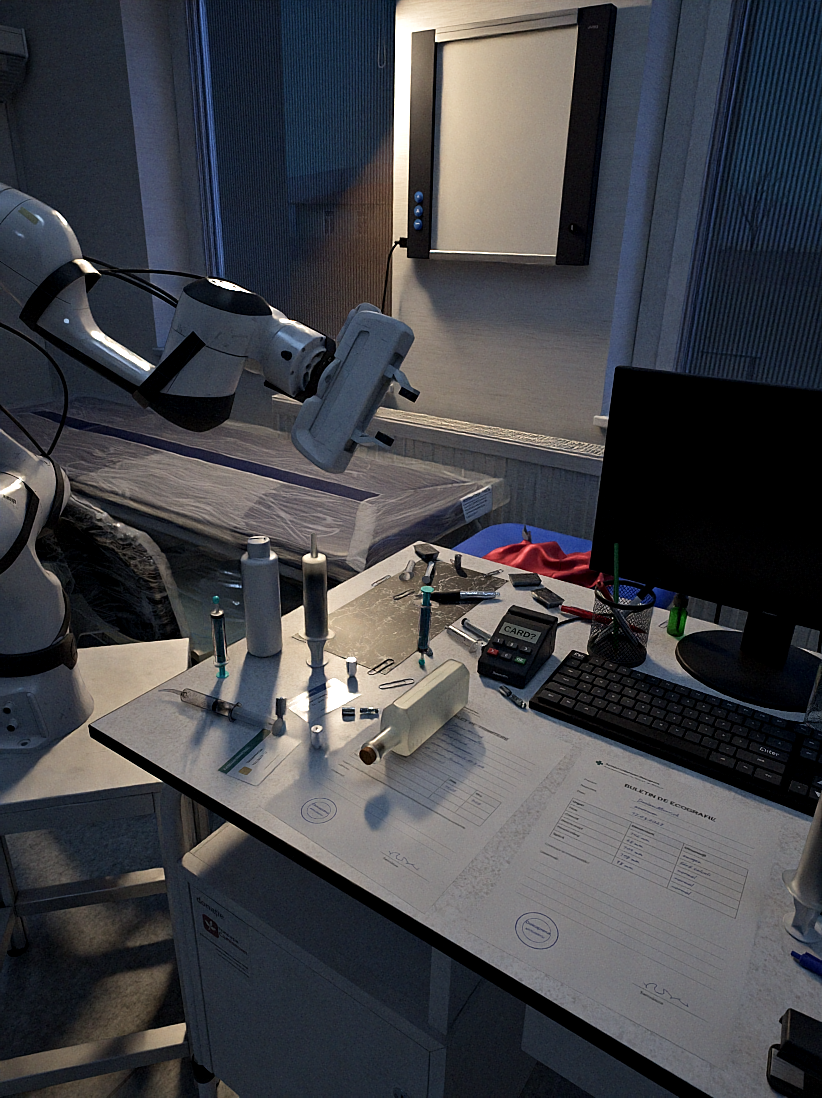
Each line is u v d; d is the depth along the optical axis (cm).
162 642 134.0
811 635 167.8
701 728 87.2
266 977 89.8
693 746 84.5
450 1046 73.9
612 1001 58.0
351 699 94.5
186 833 104.7
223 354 88.1
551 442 194.3
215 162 260.1
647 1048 54.8
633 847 72.7
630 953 61.9
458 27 178.8
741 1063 53.9
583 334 189.3
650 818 76.3
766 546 95.1
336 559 154.3
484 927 64.0
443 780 81.0
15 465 100.0
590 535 191.9
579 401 195.6
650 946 62.6
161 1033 122.6
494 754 85.2
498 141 183.0
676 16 171.3
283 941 84.5
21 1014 139.2
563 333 192.2
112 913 160.0
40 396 326.9
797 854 72.2
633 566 106.3
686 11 171.2
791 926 64.4
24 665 103.7
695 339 189.1
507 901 66.5
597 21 161.8
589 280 184.2
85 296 90.7
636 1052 54.5
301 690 96.3
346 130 226.9
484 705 94.0
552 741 87.5
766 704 94.4
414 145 194.9
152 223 270.5
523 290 194.7
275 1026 92.5
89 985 144.8
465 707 93.5
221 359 88.3
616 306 184.2
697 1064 53.8
